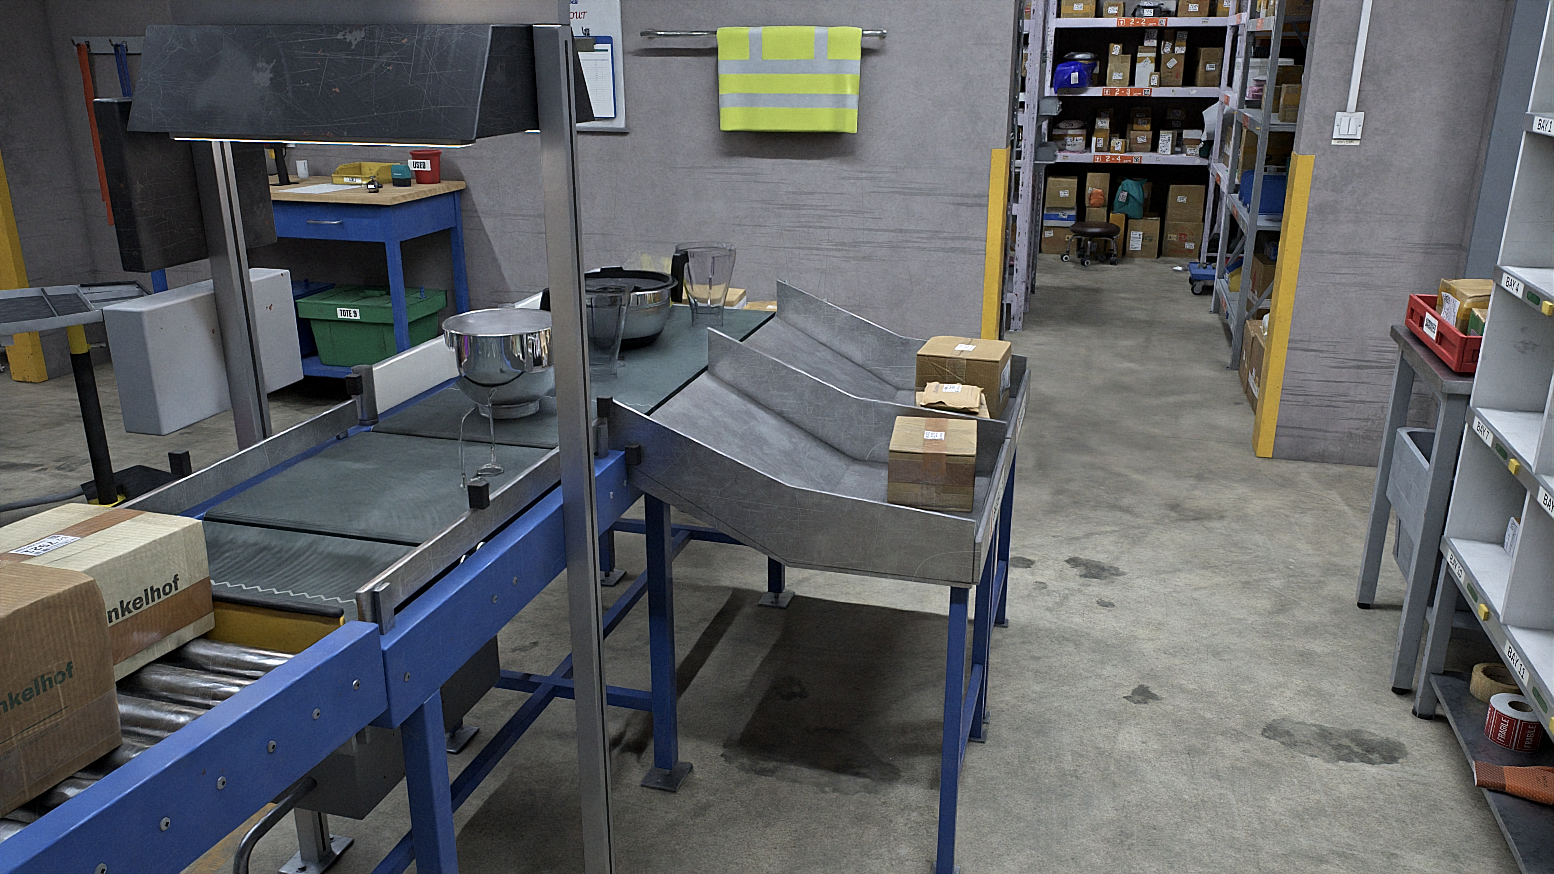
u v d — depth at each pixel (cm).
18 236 520.4
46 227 533.9
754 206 462.9
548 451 205.3
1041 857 225.0
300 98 157.8
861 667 292.9
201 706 128.8
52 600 107.0
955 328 455.8
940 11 422.1
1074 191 832.9
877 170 445.4
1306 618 317.5
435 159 480.5
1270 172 597.8
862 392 291.2
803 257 463.8
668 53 453.7
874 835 231.2
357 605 140.1
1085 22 802.5
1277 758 255.9
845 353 306.6
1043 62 606.7
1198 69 814.2
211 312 189.1
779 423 252.3
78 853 98.6
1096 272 787.5
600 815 200.5
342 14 168.4
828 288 464.9
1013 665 293.7
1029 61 588.5
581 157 476.4
